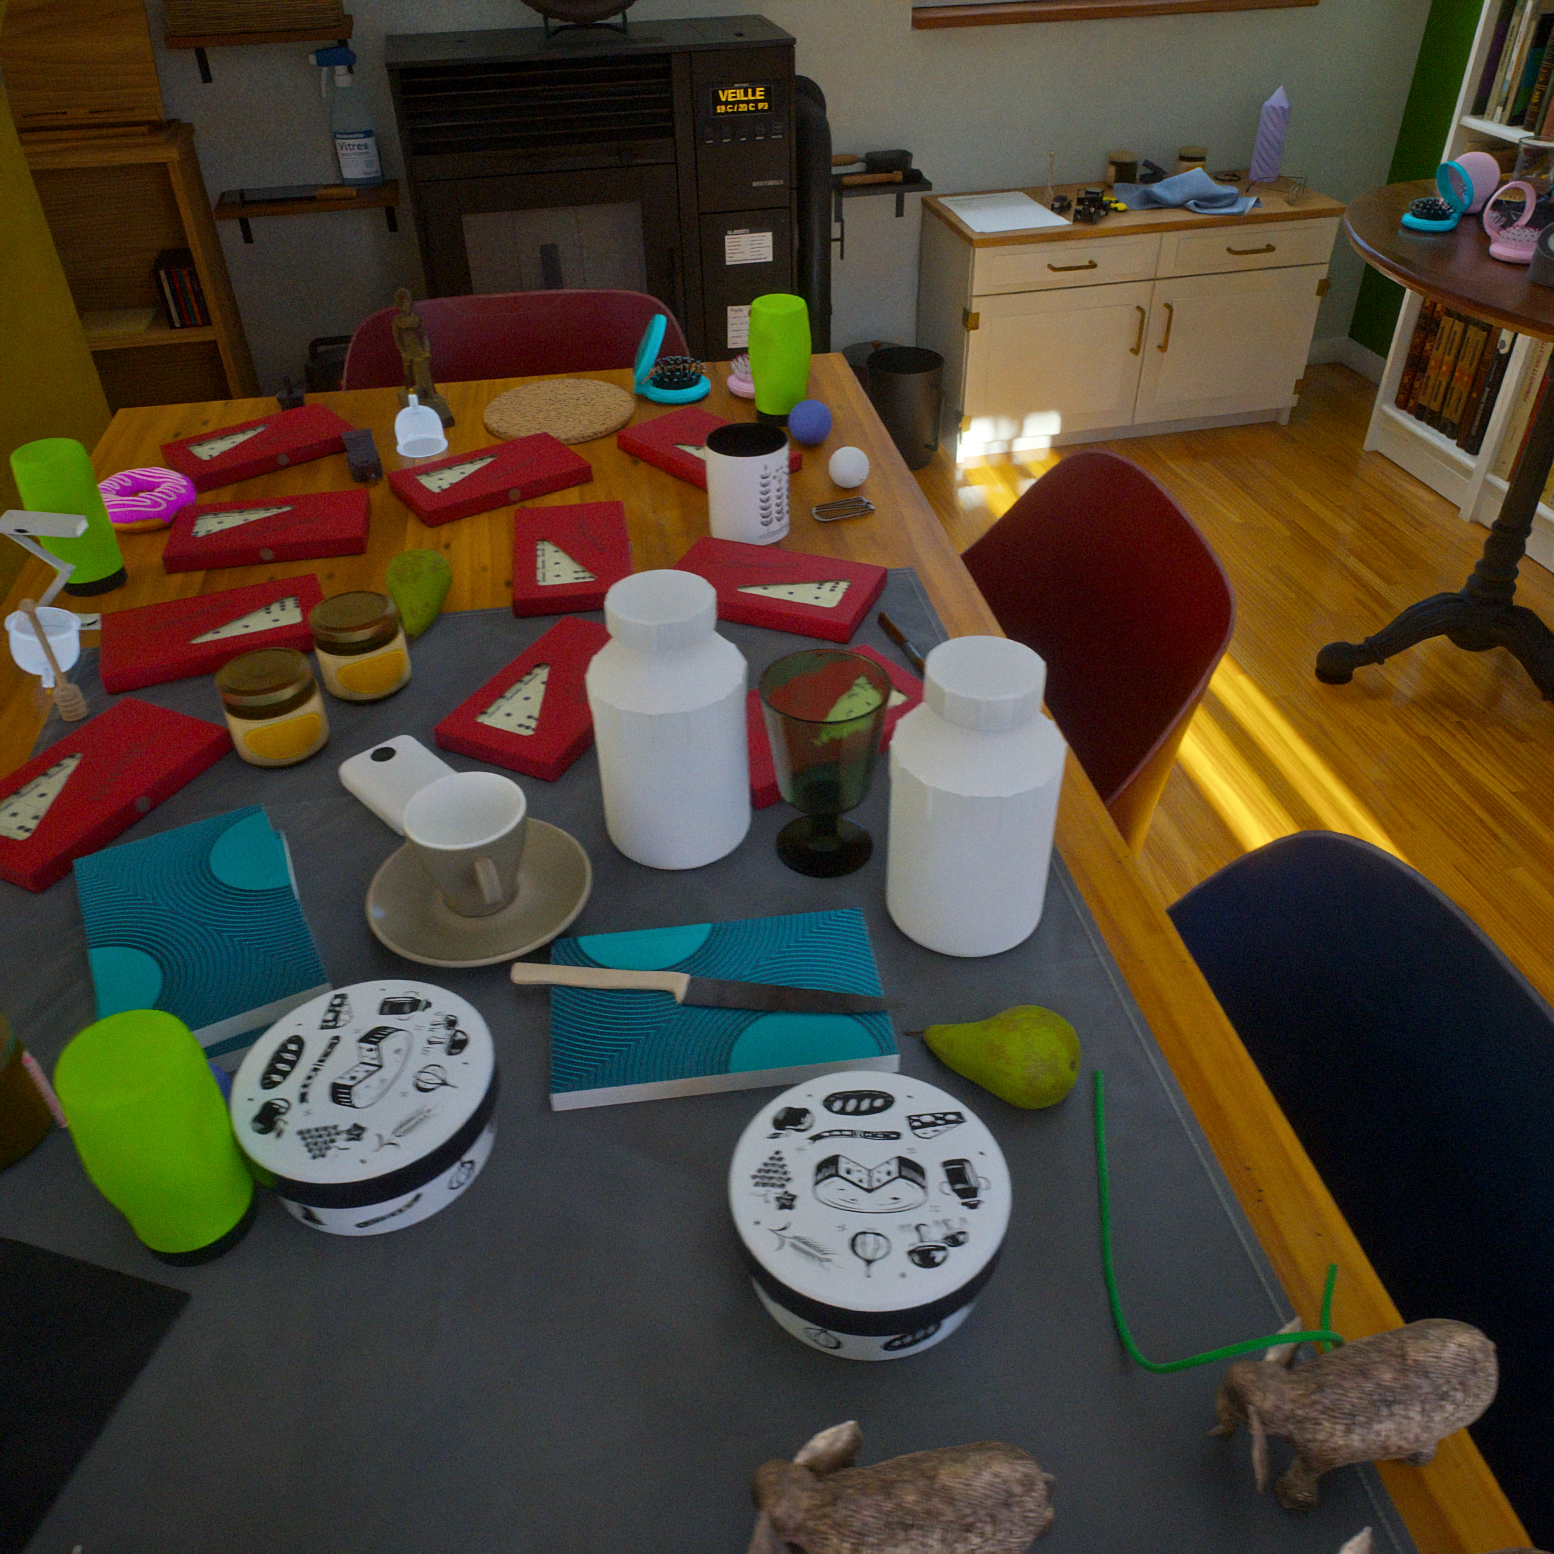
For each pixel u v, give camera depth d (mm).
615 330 1851
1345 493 3062
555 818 970
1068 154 3205
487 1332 653
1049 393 3148
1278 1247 683
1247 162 3318
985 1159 654
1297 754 2272
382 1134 671
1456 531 2904
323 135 2826
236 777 1017
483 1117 700
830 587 1200
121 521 1330
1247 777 2224
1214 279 3069
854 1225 621
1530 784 2194
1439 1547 568
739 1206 637
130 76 2602
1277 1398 546
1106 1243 681
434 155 2530
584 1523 581
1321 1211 699
